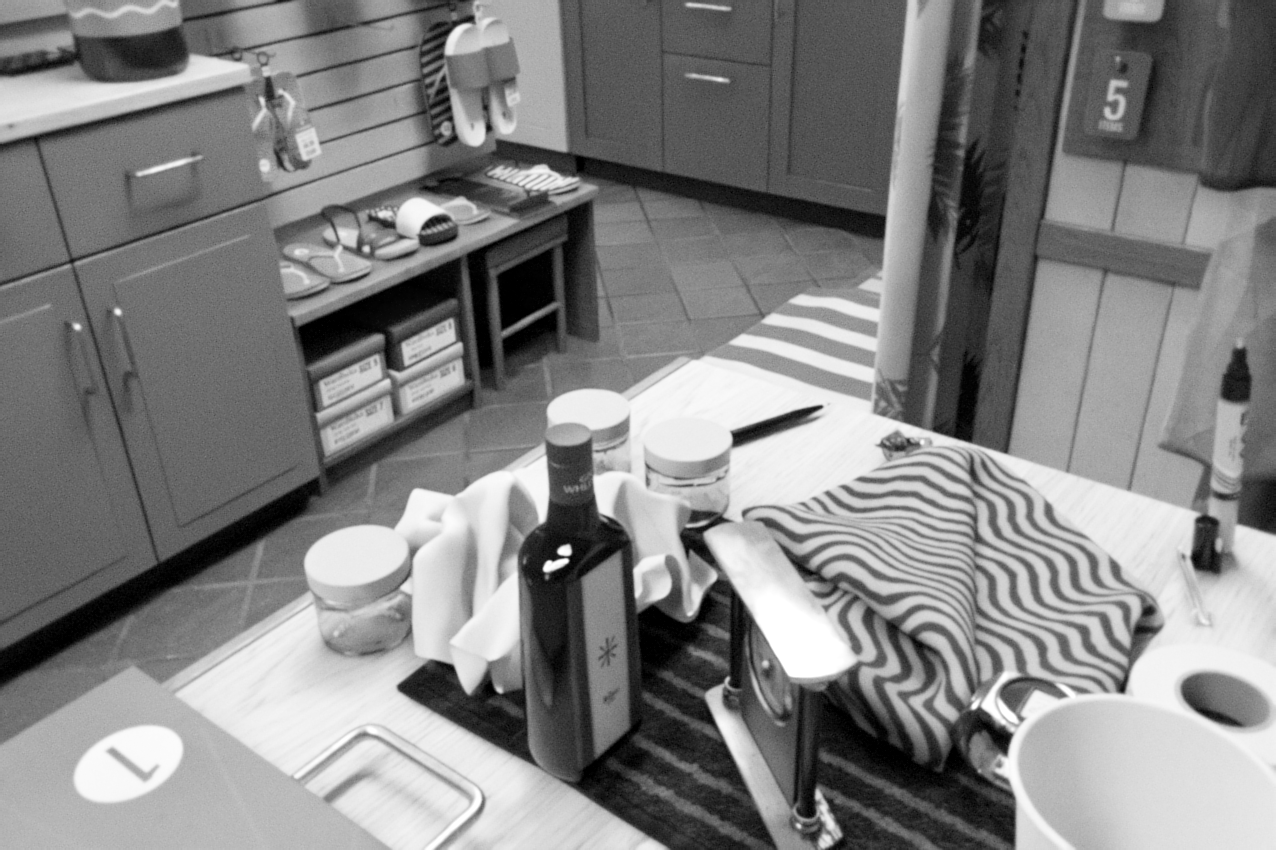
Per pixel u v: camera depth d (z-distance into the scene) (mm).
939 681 581
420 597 610
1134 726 438
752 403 875
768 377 2831
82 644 2059
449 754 573
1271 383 1103
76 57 2022
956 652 566
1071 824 458
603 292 3356
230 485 2189
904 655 605
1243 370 639
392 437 2586
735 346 2988
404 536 669
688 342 3045
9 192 1724
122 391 1959
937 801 532
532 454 820
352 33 2564
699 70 3755
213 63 1984
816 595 646
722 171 3860
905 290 1709
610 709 540
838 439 824
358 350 2415
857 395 2736
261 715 601
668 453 708
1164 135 1561
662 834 520
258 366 2162
